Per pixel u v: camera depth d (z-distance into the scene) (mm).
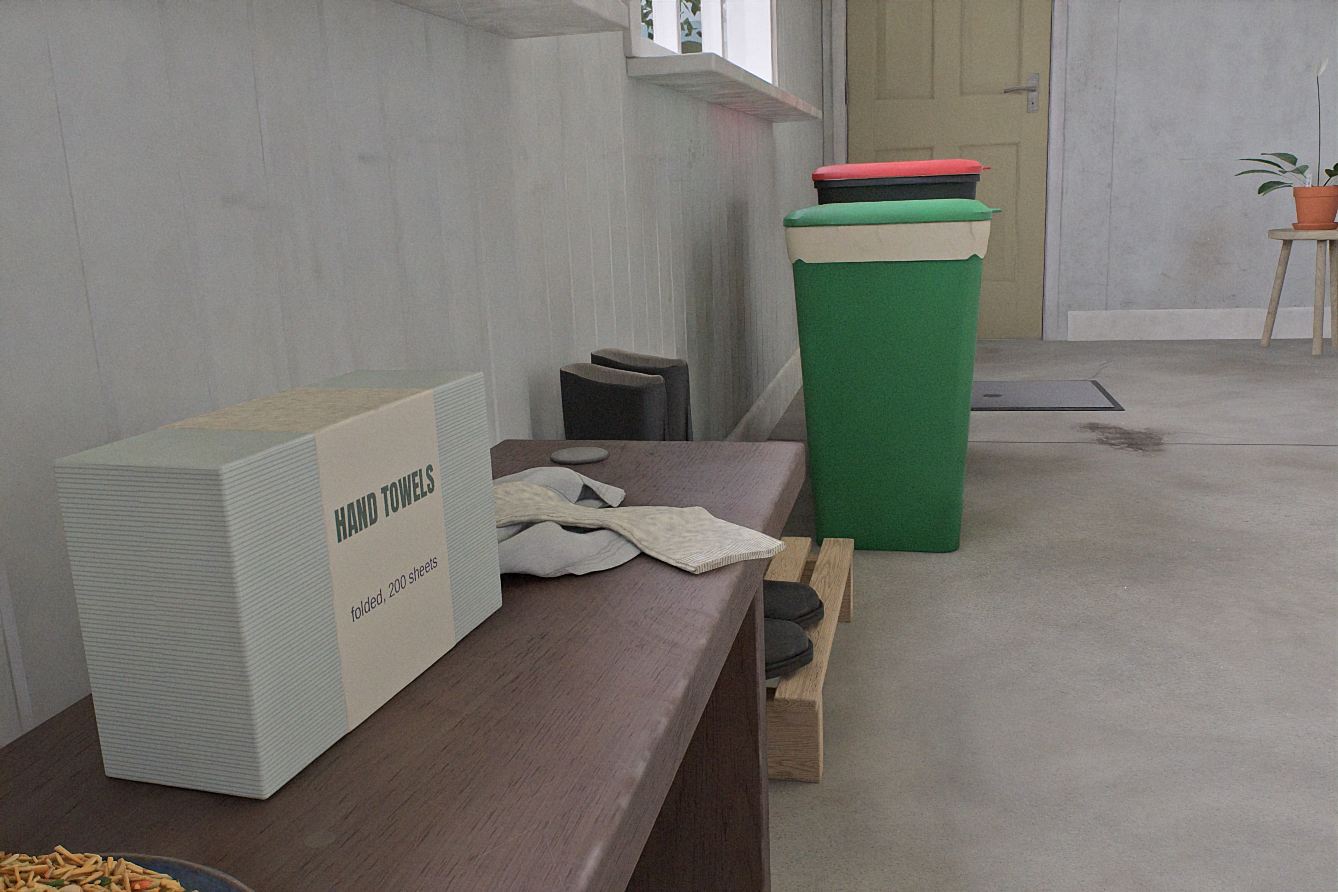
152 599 479
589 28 1217
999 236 4672
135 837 463
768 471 1003
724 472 1006
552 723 546
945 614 1832
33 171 606
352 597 543
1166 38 4363
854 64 4648
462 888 419
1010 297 4713
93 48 648
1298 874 1127
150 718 495
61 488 481
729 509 892
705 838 1080
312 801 485
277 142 830
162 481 463
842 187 2470
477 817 467
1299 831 1199
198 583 470
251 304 801
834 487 2141
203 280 748
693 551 773
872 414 2084
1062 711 1487
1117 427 3089
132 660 491
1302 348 4236
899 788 1318
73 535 485
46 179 615
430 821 465
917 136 4655
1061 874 1144
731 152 2650
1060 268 4640
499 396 1257
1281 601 1824
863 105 4676
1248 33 4295
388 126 1000
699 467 1028
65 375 630
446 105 1114
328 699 527
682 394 1438
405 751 525
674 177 2081
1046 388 3649
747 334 2898
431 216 1084
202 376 747
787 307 3673
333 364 910
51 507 621
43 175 613
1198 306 4551
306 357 871
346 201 927
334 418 540
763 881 1076
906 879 1147
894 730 1456
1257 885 1113
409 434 589
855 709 1518
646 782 507
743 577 759
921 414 2064
